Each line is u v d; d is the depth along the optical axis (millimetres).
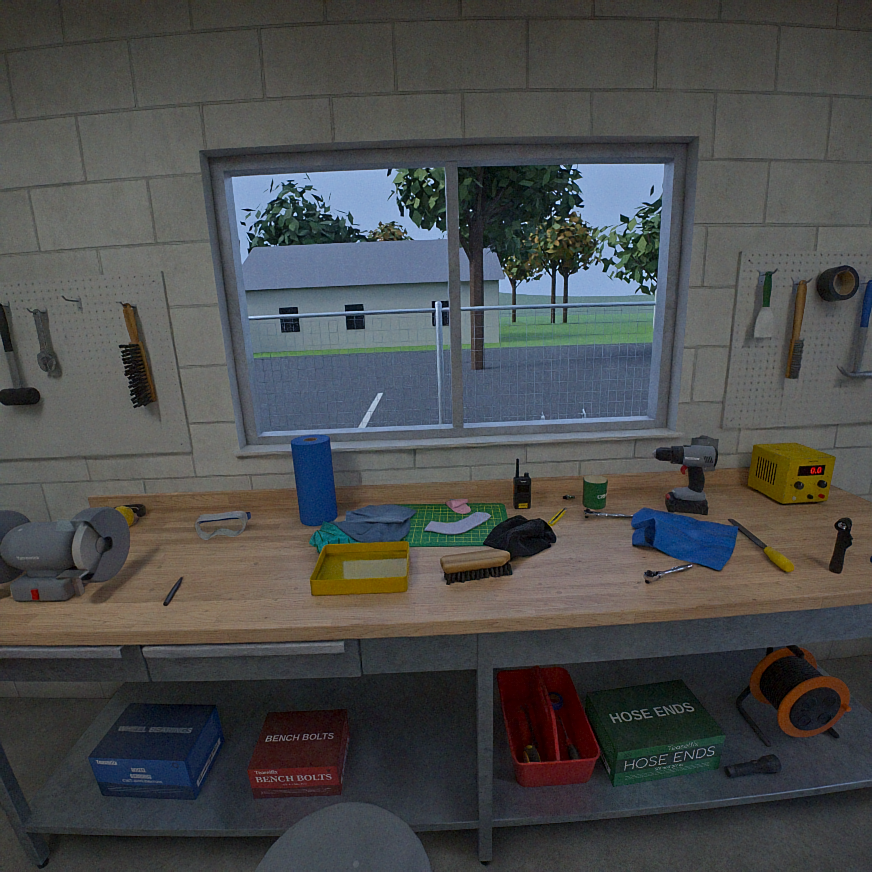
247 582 1148
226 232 1471
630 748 1230
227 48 1280
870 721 1386
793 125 1367
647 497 1573
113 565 1127
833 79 1333
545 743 1358
